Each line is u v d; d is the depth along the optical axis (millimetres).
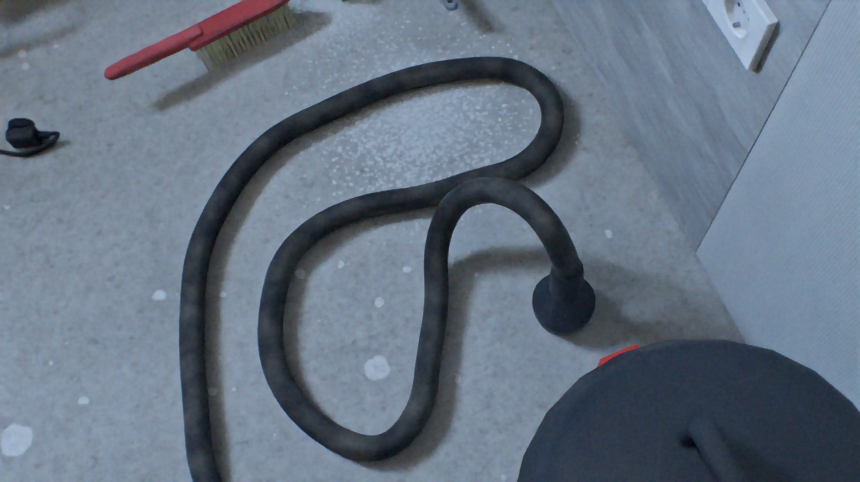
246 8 1415
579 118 1405
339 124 1409
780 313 1134
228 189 1341
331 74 1441
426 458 1230
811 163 932
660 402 828
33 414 1259
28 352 1290
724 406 821
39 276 1331
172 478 1225
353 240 1342
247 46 1454
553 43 1453
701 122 1135
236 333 1295
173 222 1357
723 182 1142
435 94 1424
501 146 1391
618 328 1288
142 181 1382
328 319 1300
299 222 1353
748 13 911
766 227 1082
